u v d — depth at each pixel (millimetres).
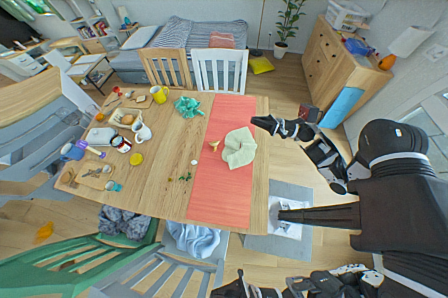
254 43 2506
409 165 191
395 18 979
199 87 1140
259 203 595
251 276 1006
